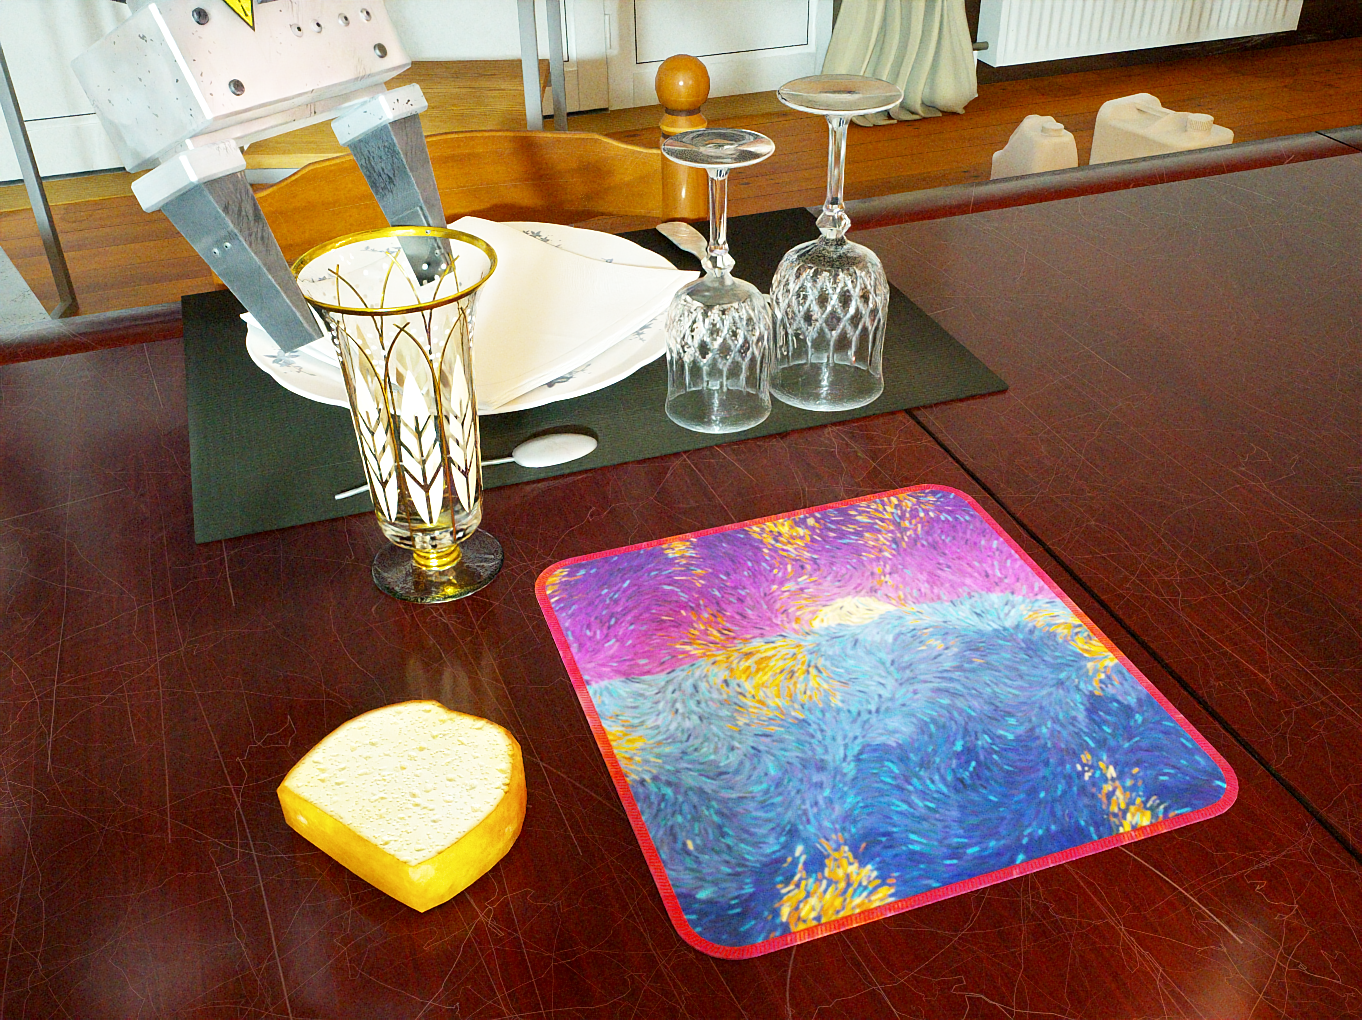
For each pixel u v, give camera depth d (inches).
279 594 23.96
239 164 19.34
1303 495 26.16
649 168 39.13
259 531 25.60
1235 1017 16.47
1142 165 41.93
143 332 32.97
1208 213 38.50
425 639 22.83
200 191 19.01
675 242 36.29
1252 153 42.71
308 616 23.41
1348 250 36.13
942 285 34.62
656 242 37.04
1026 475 26.91
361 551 25.03
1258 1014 16.50
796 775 19.96
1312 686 21.51
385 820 18.16
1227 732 20.66
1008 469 27.11
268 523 25.69
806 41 148.72
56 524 25.94
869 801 19.50
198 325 33.04
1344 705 21.13
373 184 22.88
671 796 19.64
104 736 20.94
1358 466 27.02
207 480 27.02
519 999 16.83
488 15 134.94
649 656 22.31
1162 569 24.20
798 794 19.64
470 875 18.13
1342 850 18.66
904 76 137.59
